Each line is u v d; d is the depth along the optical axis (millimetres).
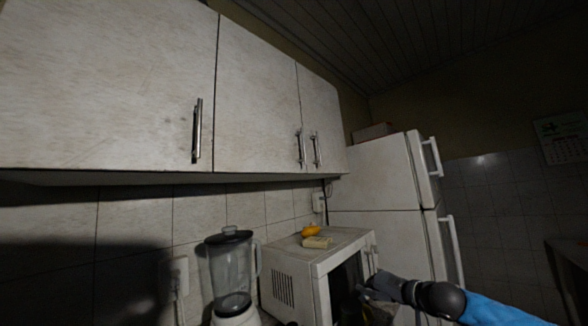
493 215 1428
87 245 411
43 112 233
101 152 280
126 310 435
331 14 1175
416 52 1603
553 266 1125
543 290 1145
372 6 1130
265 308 652
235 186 773
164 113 369
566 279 1021
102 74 297
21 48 225
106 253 436
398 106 2117
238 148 488
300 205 1043
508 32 1350
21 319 314
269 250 661
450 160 1706
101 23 305
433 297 313
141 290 471
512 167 1361
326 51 1525
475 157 1559
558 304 1086
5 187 332
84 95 274
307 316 500
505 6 1108
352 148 1047
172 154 366
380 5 1124
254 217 808
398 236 826
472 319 262
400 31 1352
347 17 1206
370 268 716
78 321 366
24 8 234
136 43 348
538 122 1244
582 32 1088
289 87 714
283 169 595
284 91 686
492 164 1463
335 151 874
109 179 370
